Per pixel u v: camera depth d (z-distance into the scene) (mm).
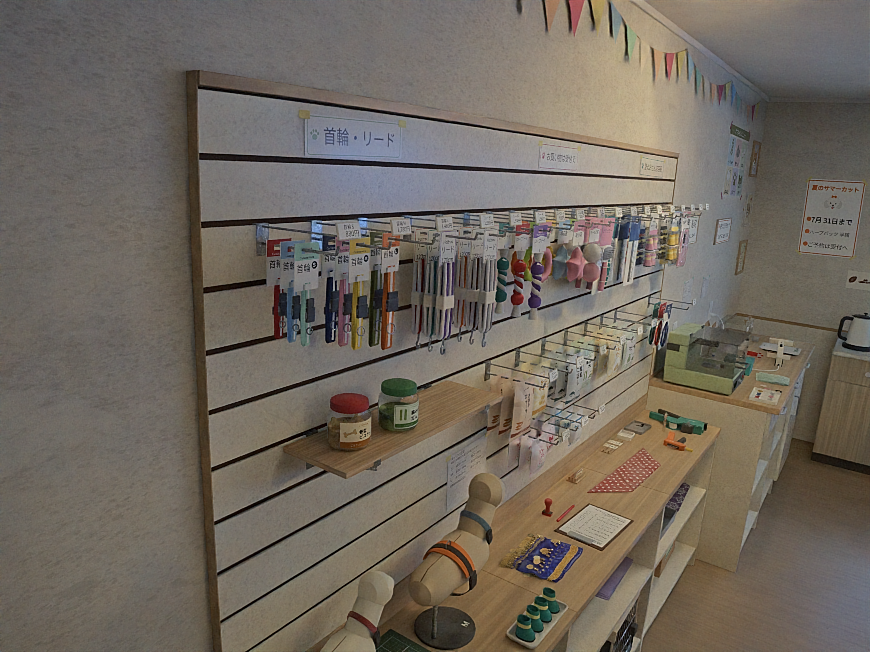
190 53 902
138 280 902
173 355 971
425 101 1351
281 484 1177
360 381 1309
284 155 1048
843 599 2806
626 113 2278
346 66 1151
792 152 4360
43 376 816
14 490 808
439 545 1481
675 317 3318
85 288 842
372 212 1247
